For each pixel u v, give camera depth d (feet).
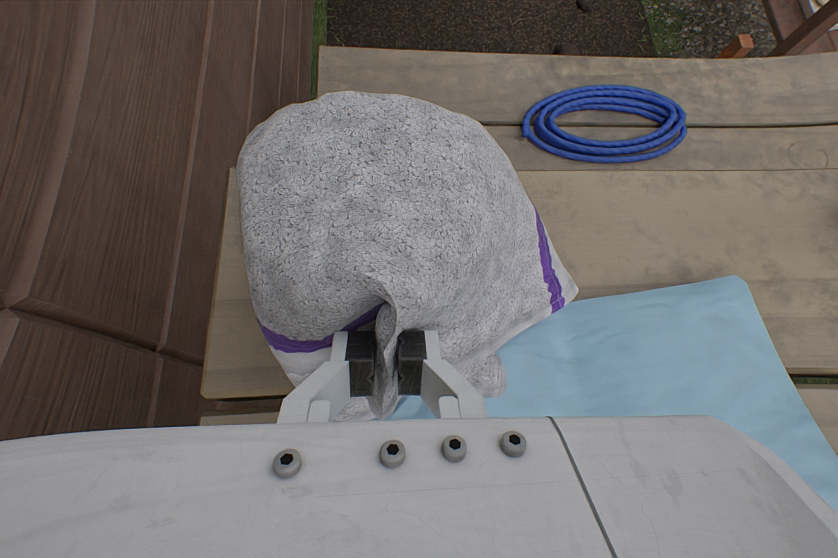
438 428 0.374
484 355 0.656
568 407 0.784
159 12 1.270
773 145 2.382
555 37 4.475
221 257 0.827
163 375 1.235
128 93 1.095
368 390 0.504
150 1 1.229
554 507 0.324
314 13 4.260
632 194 0.969
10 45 0.806
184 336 1.365
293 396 0.424
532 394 0.750
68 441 0.349
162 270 1.236
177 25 1.373
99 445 0.345
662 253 0.926
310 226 0.465
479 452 0.357
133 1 1.150
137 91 1.135
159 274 1.219
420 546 0.296
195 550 0.287
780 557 0.313
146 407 1.147
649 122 2.357
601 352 0.809
